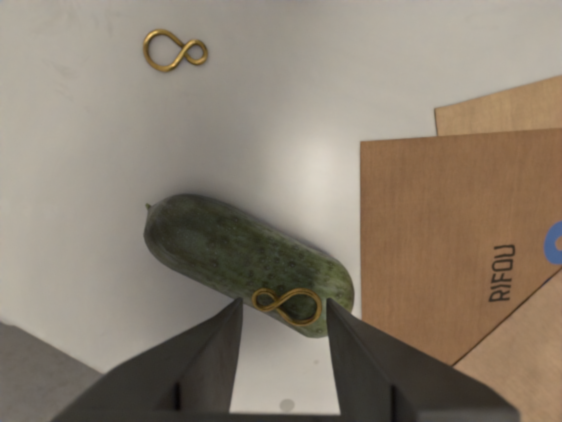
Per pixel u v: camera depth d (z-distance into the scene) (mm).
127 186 183
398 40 175
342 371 96
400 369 64
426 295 211
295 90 177
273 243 155
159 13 164
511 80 184
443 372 63
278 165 186
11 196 180
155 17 164
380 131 186
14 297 193
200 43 166
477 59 180
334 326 108
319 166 188
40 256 189
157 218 143
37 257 189
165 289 199
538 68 184
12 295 193
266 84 176
